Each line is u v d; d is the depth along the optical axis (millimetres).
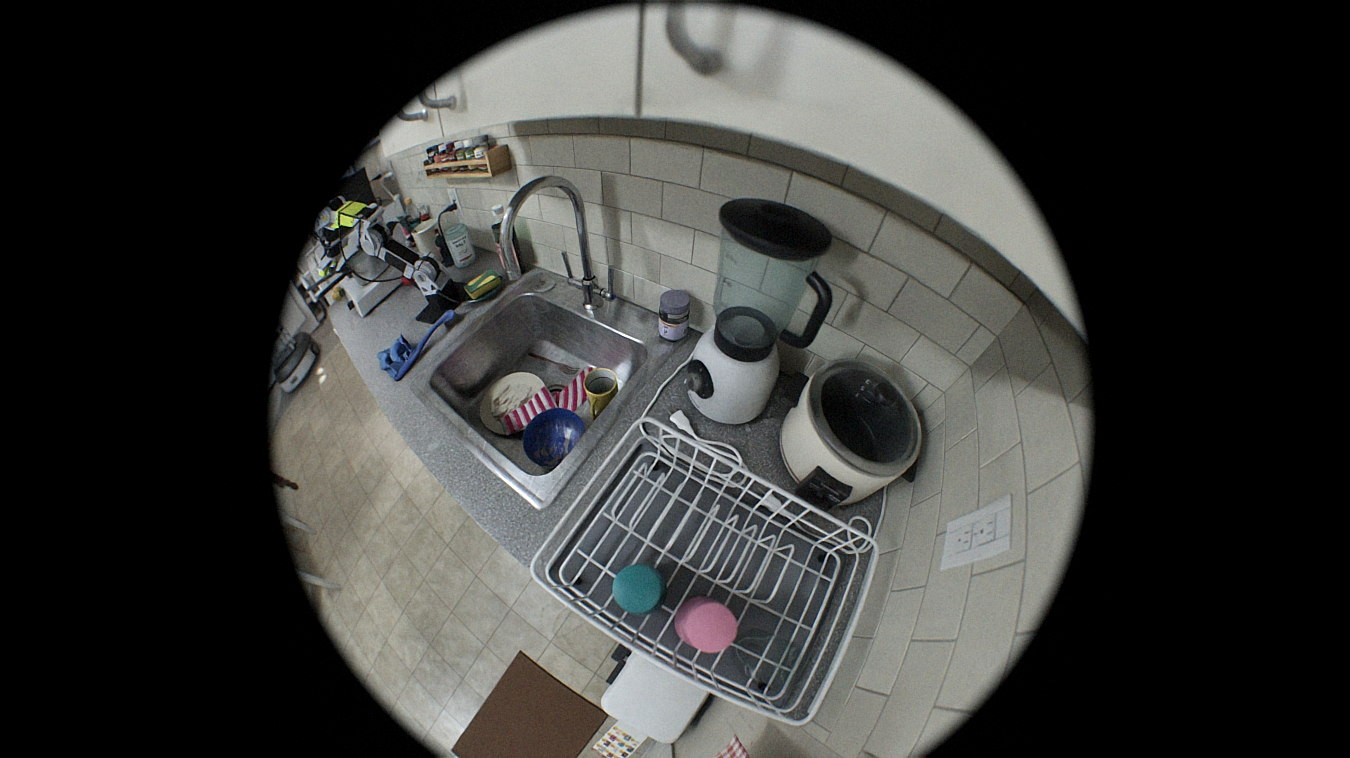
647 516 505
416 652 907
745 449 585
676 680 729
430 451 530
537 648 1044
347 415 1501
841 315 516
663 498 523
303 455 1279
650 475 543
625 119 409
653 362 676
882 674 274
